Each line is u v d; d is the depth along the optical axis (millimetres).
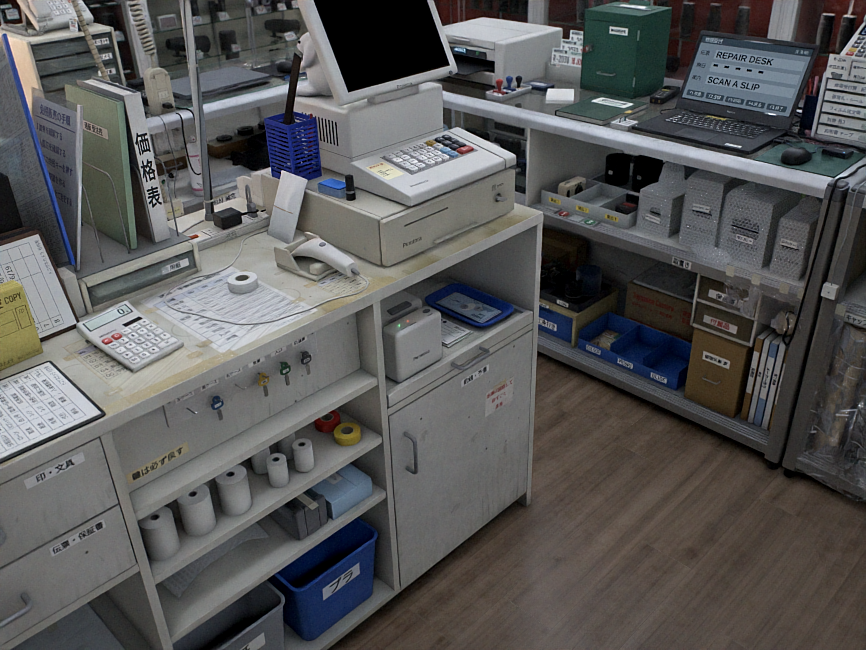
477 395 1985
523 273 2016
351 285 1620
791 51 2357
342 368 1694
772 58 2391
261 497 1620
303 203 1798
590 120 2522
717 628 1988
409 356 1777
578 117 2549
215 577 1652
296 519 1695
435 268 1706
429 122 1939
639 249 2514
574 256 3328
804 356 2265
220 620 1885
